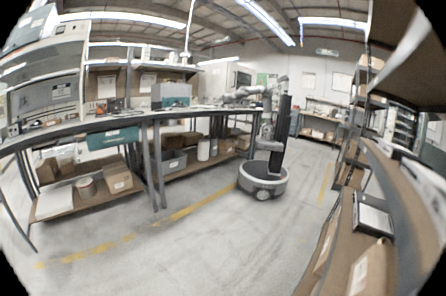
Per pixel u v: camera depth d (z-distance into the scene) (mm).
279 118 1412
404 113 2082
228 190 1725
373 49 2279
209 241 1030
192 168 1770
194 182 1826
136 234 963
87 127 637
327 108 3786
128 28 3599
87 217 941
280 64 4715
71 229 731
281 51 4527
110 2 1581
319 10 2093
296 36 3411
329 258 433
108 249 739
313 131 4277
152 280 632
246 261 868
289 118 1387
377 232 413
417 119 408
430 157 304
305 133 4340
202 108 1475
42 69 465
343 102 3612
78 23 375
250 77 1879
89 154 2181
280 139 1405
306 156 3017
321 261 625
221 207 1435
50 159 1017
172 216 1241
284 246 983
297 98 4657
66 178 1101
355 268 288
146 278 633
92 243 722
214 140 2082
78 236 710
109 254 703
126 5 1933
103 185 1189
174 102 1284
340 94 3614
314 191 1745
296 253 903
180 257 856
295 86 4590
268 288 647
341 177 1719
